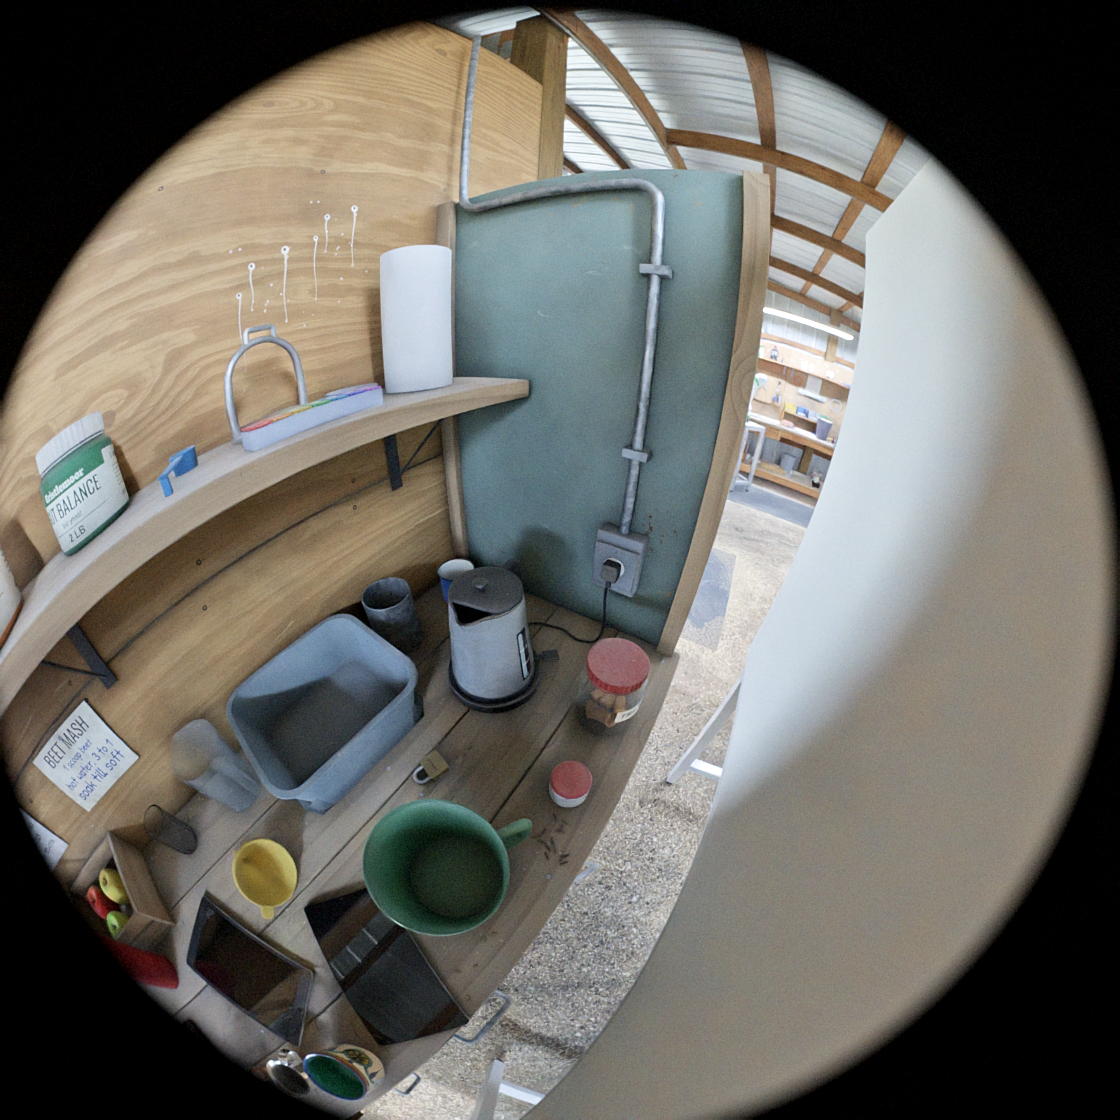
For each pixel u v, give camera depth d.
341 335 0.426
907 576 0.215
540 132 0.411
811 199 0.867
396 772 0.502
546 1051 0.402
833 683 0.314
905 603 0.210
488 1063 0.339
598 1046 0.177
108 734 0.199
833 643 0.352
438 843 0.413
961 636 0.122
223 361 0.279
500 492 0.758
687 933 0.289
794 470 4.472
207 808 0.347
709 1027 0.102
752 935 0.177
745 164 0.845
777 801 0.314
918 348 0.179
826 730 0.285
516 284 0.477
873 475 0.325
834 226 1.035
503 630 0.528
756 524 3.268
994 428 0.085
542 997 0.604
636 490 0.596
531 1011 0.553
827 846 0.175
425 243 0.445
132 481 0.219
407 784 0.487
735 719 0.710
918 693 0.155
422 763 0.506
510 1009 0.554
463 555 0.908
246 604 0.450
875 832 0.130
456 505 0.823
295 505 0.488
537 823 0.455
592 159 1.478
